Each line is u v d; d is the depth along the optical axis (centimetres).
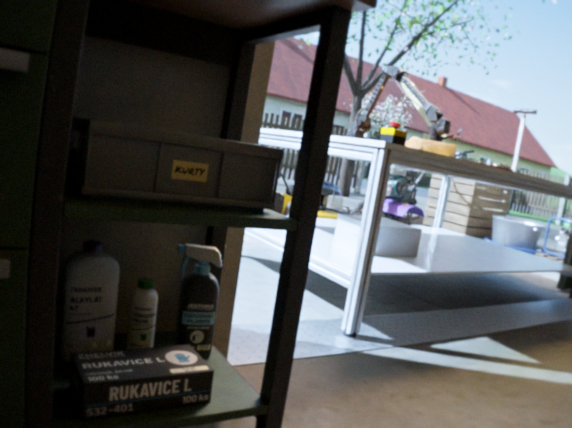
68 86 61.8
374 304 224.6
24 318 62.9
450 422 124.5
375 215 168.9
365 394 133.8
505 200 579.8
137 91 106.7
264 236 227.1
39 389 67.7
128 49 103.4
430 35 825.6
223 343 133.6
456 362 167.8
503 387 151.6
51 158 62.6
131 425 77.4
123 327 116.6
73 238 105.7
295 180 89.1
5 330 61.7
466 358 173.1
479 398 141.5
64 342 91.9
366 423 118.2
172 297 122.3
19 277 61.5
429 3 798.1
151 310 102.0
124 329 116.8
